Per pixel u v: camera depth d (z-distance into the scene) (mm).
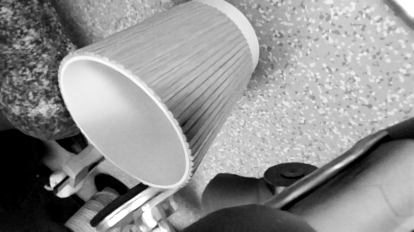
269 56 278
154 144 279
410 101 239
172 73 203
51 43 359
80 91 255
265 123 324
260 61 286
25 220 669
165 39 218
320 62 258
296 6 243
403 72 230
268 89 299
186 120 201
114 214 391
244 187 92
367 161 50
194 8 252
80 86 253
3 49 340
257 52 277
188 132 200
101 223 400
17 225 661
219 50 236
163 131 286
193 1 272
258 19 264
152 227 417
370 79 245
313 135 302
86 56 203
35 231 669
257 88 304
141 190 395
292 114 301
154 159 270
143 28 226
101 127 271
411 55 221
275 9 252
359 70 245
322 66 259
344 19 230
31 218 675
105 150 269
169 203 435
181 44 218
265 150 345
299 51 262
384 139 55
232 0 267
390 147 50
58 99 363
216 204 92
